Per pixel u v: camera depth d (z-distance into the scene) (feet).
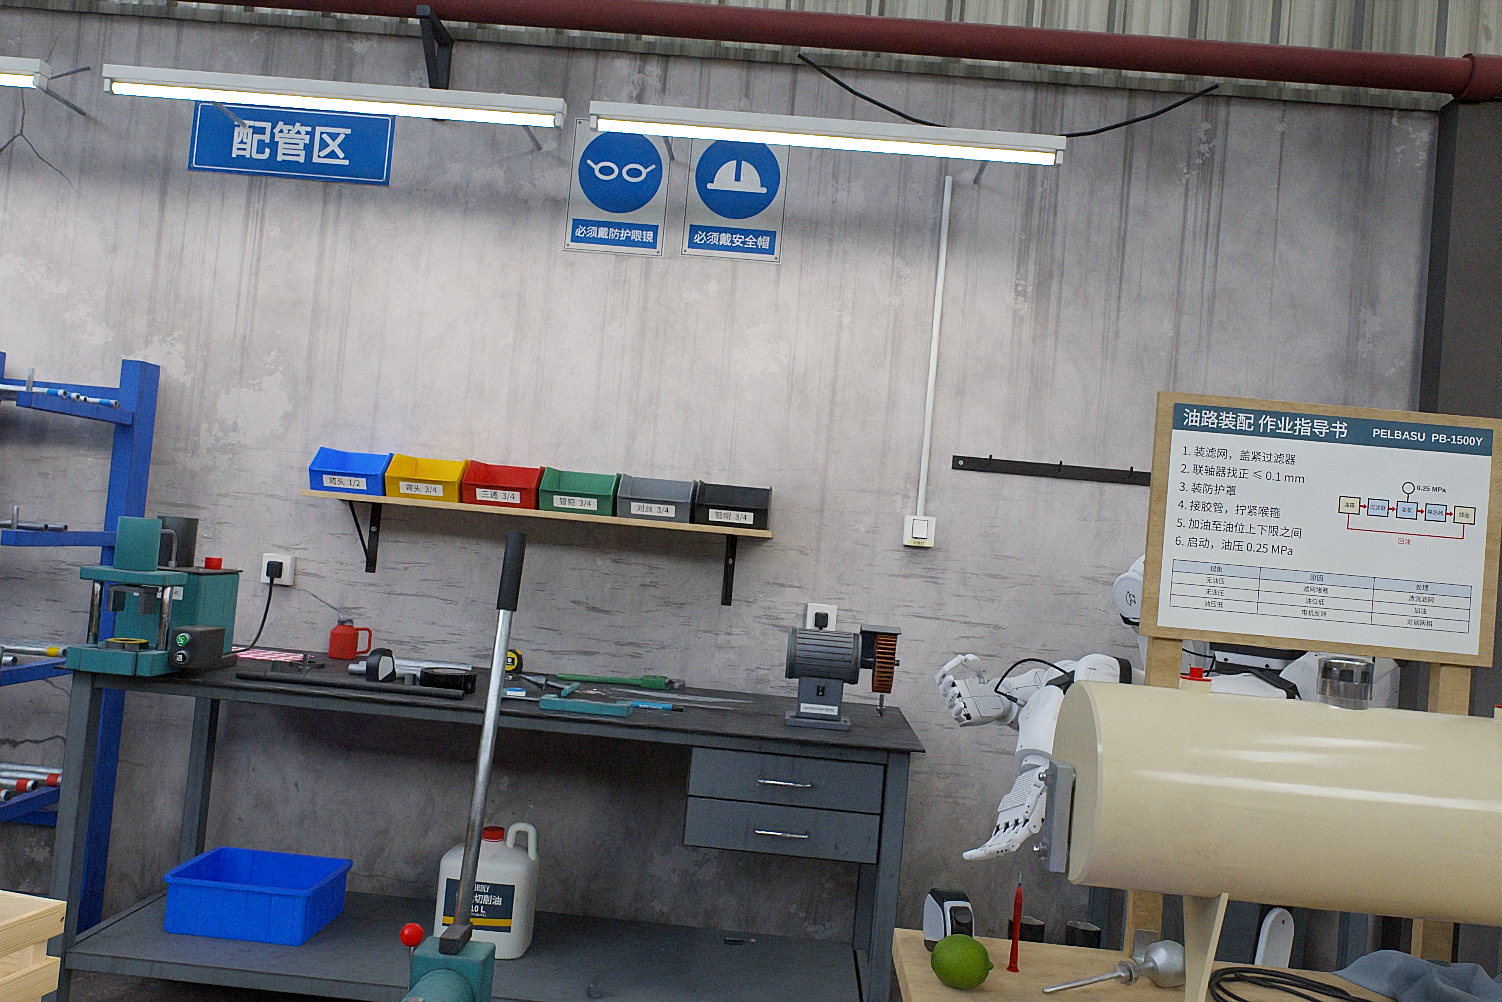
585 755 11.114
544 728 8.889
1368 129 11.067
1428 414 5.068
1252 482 5.081
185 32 11.529
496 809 11.126
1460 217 10.680
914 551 11.073
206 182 11.463
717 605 11.122
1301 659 5.692
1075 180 11.150
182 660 8.710
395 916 10.381
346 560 11.270
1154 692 4.080
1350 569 5.052
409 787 11.164
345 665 10.393
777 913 10.992
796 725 9.195
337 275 11.380
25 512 11.404
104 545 10.700
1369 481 5.063
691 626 11.124
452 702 8.888
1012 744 10.971
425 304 11.337
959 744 10.989
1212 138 11.118
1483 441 5.052
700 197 11.267
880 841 8.824
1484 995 4.910
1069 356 11.089
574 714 8.839
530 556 11.206
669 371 11.224
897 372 11.143
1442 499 5.049
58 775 10.373
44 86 10.151
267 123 11.453
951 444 11.099
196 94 10.035
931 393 11.047
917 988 4.495
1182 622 5.069
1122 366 11.067
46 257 11.494
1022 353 11.107
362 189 11.403
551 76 11.377
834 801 8.785
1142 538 10.999
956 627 11.031
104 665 8.532
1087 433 11.055
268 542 11.305
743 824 8.804
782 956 10.250
